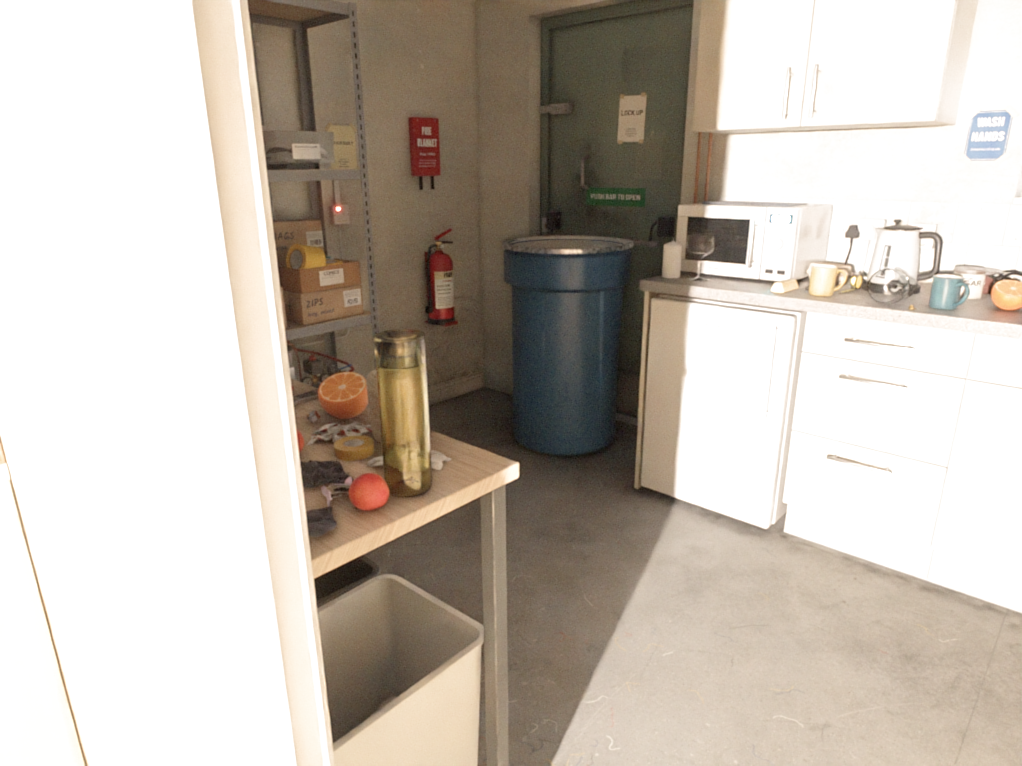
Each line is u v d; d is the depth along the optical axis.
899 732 1.658
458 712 1.257
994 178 2.298
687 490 2.702
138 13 0.475
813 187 2.695
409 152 3.504
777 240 2.425
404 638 1.460
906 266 2.256
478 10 3.621
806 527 2.507
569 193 3.646
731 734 1.658
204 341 0.546
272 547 0.647
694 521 2.650
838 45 2.248
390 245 3.535
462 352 4.091
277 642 0.659
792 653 1.930
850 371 2.209
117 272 0.524
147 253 0.511
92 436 0.741
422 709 1.171
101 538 0.824
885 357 2.127
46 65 0.508
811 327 2.260
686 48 3.030
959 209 2.379
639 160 3.318
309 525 0.904
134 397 0.559
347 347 3.466
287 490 0.646
